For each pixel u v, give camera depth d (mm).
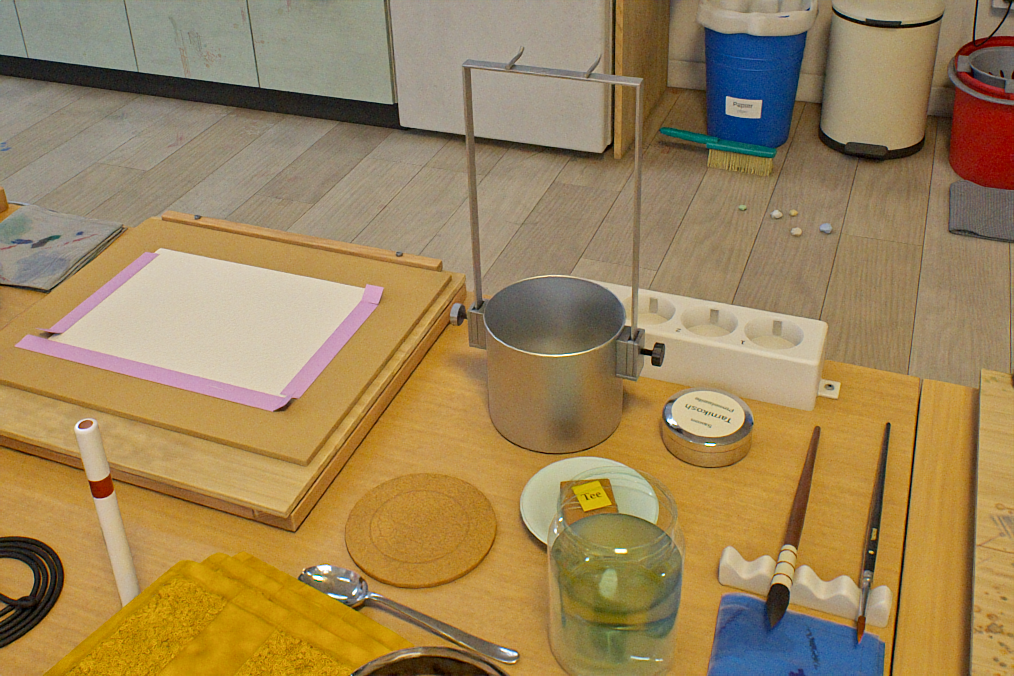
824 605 630
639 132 672
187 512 730
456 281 910
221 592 630
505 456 762
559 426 748
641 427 781
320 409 766
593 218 2511
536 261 2363
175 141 2992
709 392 776
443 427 792
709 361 801
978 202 2455
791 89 2707
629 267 2323
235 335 847
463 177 2721
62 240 1046
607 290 785
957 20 2771
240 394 783
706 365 804
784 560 641
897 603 657
